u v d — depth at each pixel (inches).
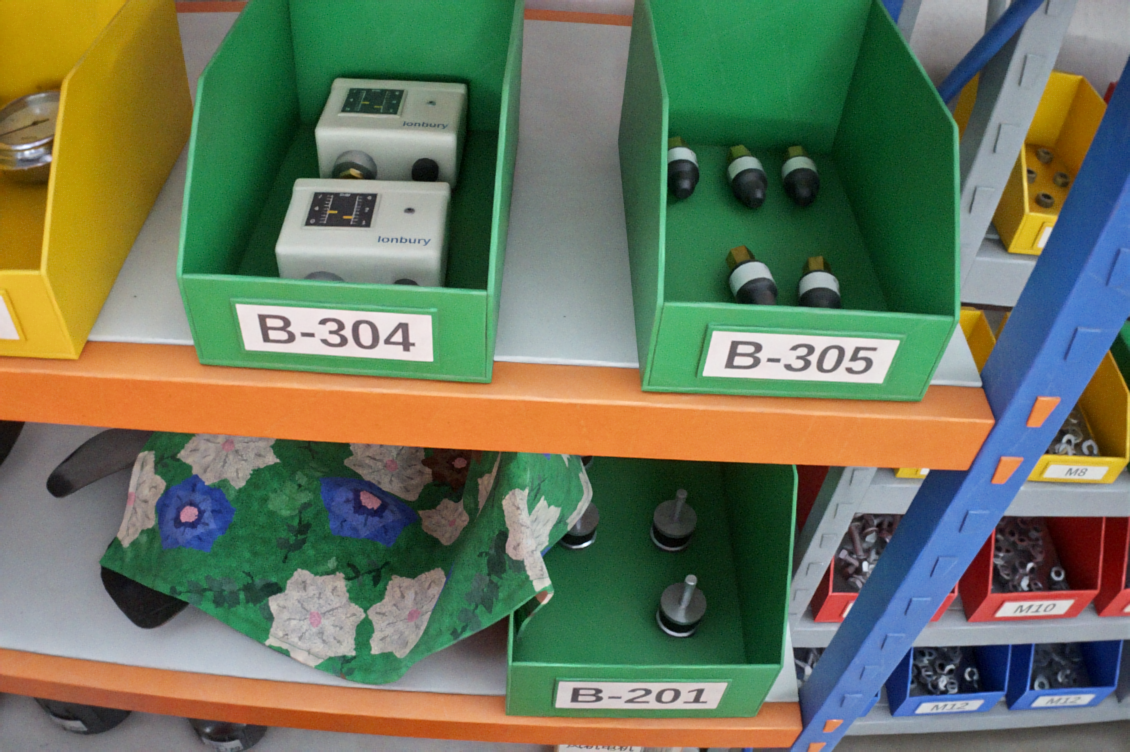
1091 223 15.77
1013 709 48.86
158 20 21.29
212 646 31.26
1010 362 18.76
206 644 31.28
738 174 23.02
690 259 21.78
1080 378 18.10
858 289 21.48
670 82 23.77
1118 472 33.09
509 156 20.07
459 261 21.22
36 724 44.80
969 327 35.95
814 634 40.99
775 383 18.91
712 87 23.87
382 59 23.41
